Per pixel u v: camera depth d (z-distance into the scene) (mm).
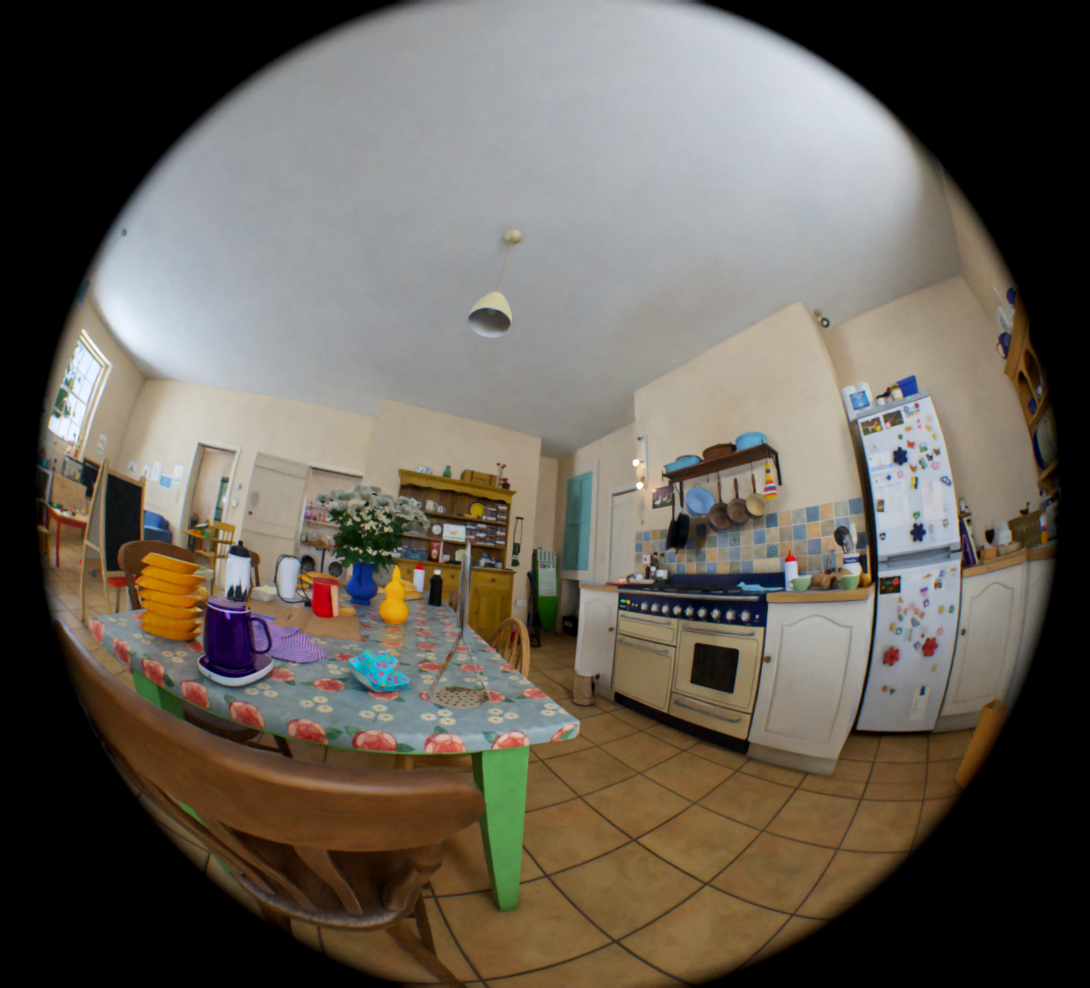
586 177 1117
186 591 272
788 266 1341
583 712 1801
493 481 4000
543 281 1952
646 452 3003
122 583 503
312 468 3697
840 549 1291
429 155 926
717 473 2245
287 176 711
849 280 1175
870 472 1110
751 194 950
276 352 2476
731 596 1313
